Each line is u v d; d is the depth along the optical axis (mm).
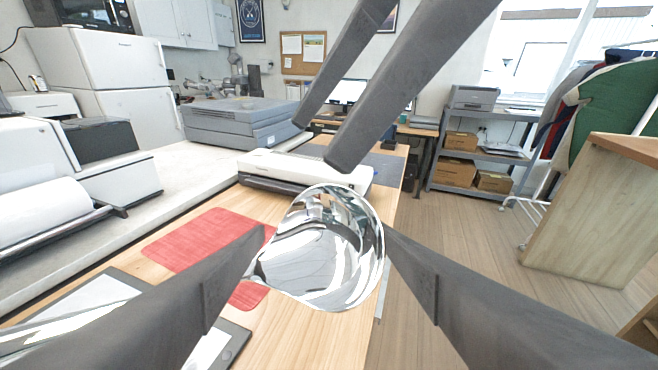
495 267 1702
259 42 3144
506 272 1663
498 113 2170
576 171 1378
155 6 2129
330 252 145
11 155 454
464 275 64
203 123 1181
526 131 2465
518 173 2693
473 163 2585
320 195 145
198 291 64
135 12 2003
